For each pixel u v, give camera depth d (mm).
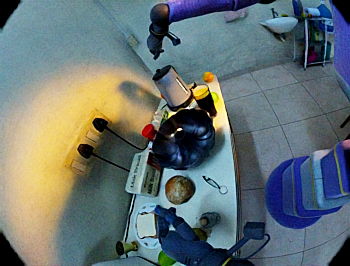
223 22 1118
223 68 1696
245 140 1116
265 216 640
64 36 277
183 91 576
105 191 373
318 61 811
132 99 611
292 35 906
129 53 642
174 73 527
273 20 830
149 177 389
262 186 791
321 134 631
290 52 1125
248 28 1092
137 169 400
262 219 640
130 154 528
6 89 106
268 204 609
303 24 676
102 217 325
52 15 191
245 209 764
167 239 136
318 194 214
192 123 500
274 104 1114
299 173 398
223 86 1789
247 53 1395
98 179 364
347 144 131
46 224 153
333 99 613
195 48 1504
